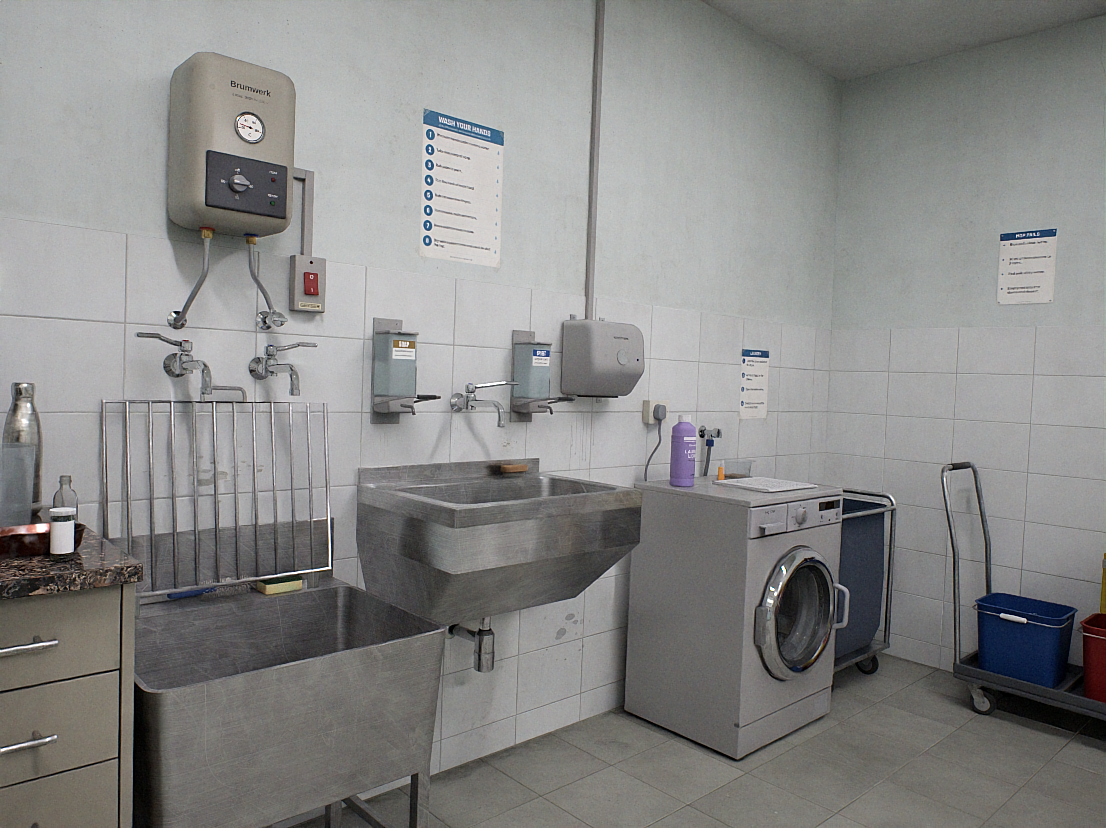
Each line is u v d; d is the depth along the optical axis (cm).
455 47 234.6
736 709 256.0
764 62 341.3
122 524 180.1
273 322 192.8
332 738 157.1
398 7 221.2
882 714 299.5
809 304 376.1
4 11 160.5
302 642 198.2
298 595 197.6
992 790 244.4
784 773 250.9
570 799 230.9
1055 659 289.6
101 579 120.8
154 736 135.2
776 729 271.0
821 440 389.1
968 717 299.2
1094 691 278.5
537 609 267.7
